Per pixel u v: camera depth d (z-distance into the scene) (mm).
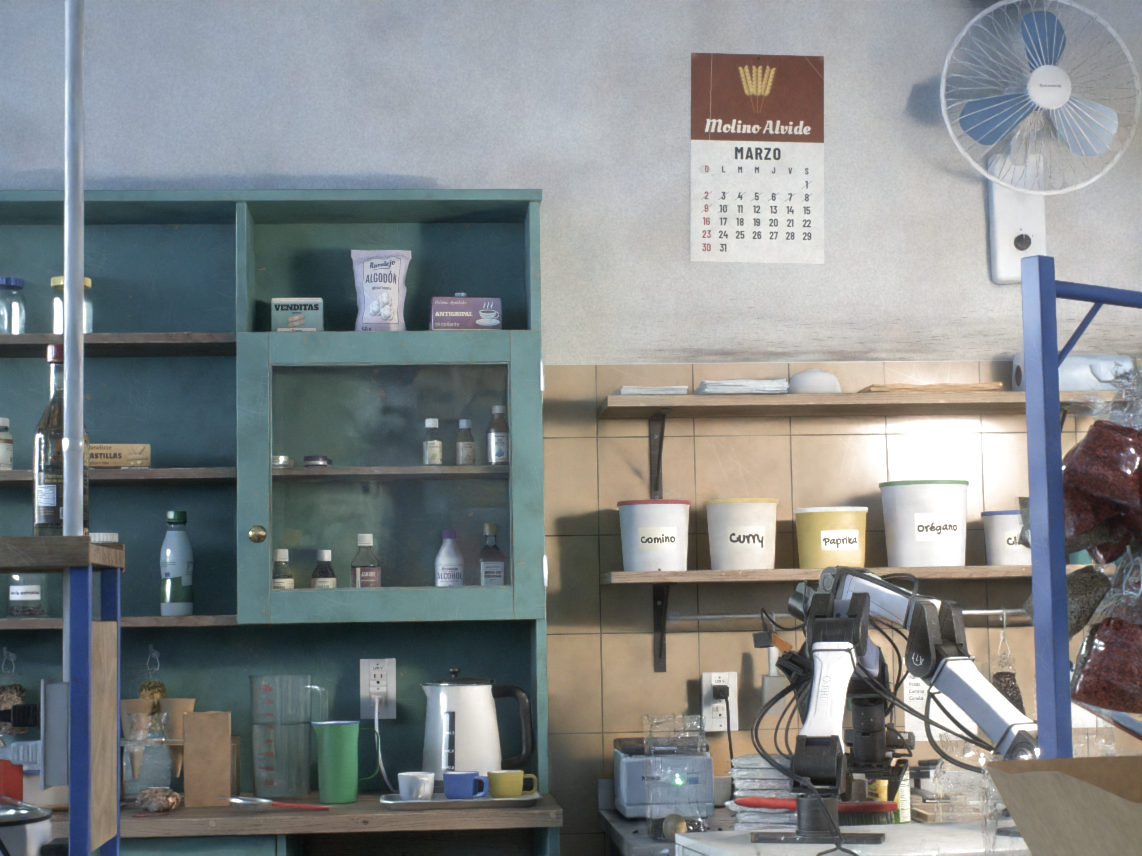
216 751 3864
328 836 4169
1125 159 4438
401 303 4158
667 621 4285
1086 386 4159
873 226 4388
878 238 4386
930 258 4390
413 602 3985
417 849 4179
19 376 4206
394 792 4077
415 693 4205
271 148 4314
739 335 4348
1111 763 394
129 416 4214
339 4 4350
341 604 3975
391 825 3650
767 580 4055
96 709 2226
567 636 4268
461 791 3752
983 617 4331
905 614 3539
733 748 4272
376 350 4022
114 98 4300
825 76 4409
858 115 4406
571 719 4254
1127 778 394
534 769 4127
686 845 3328
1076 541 2191
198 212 4138
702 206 4363
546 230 4339
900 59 4423
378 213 4180
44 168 4278
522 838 4195
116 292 4234
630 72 4380
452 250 4289
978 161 4416
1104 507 2179
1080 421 4382
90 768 2175
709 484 4316
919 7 4436
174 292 4242
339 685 4196
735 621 4295
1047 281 2117
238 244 4041
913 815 3892
